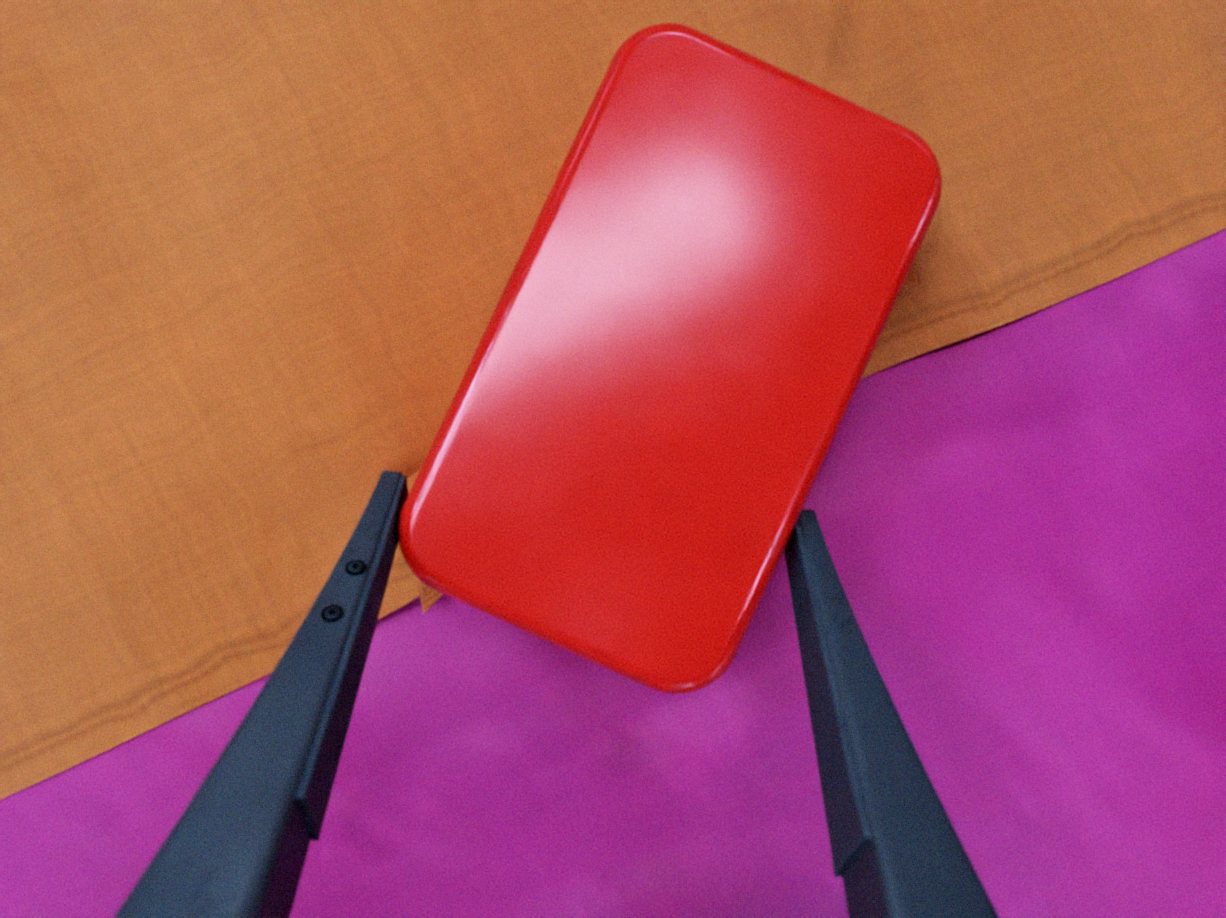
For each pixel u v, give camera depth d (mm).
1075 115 197
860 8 196
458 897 192
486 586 153
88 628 190
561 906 192
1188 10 198
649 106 155
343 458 185
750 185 155
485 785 192
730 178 155
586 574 153
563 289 154
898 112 196
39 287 187
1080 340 197
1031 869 194
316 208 191
